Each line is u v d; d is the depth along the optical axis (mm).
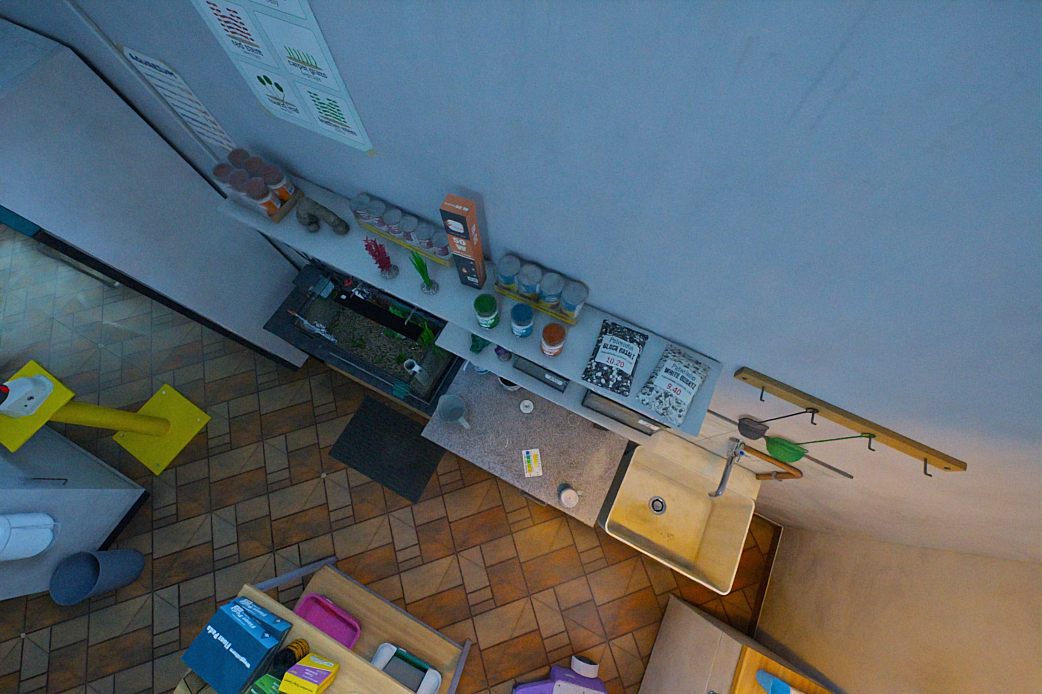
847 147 447
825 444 1117
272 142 1086
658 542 1803
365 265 1081
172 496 2394
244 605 1475
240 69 856
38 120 1115
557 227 823
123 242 1425
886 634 1459
